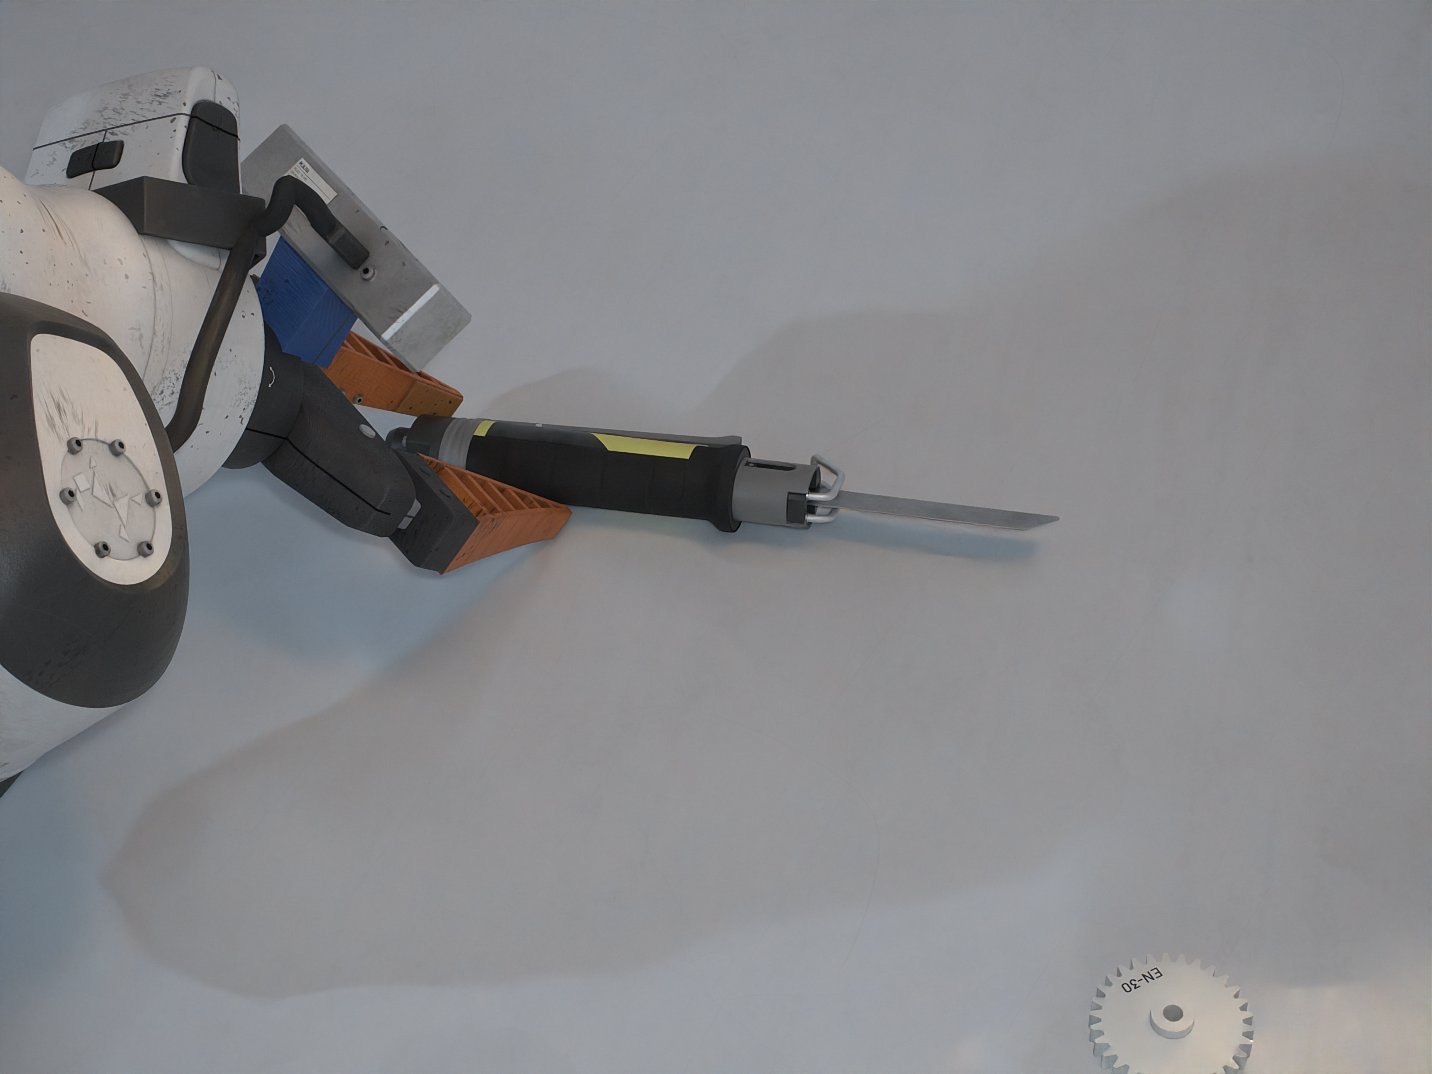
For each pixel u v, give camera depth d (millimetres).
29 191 783
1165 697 935
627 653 955
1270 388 1031
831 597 969
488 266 1089
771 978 866
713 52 1174
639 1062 847
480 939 879
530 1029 856
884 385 1038
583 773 921
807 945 873
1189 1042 837
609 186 1118
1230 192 1104
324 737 935
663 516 997
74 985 872
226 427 832
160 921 887
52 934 885
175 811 916
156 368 803
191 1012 864
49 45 1191
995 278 1075
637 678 948
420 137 1143
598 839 903
